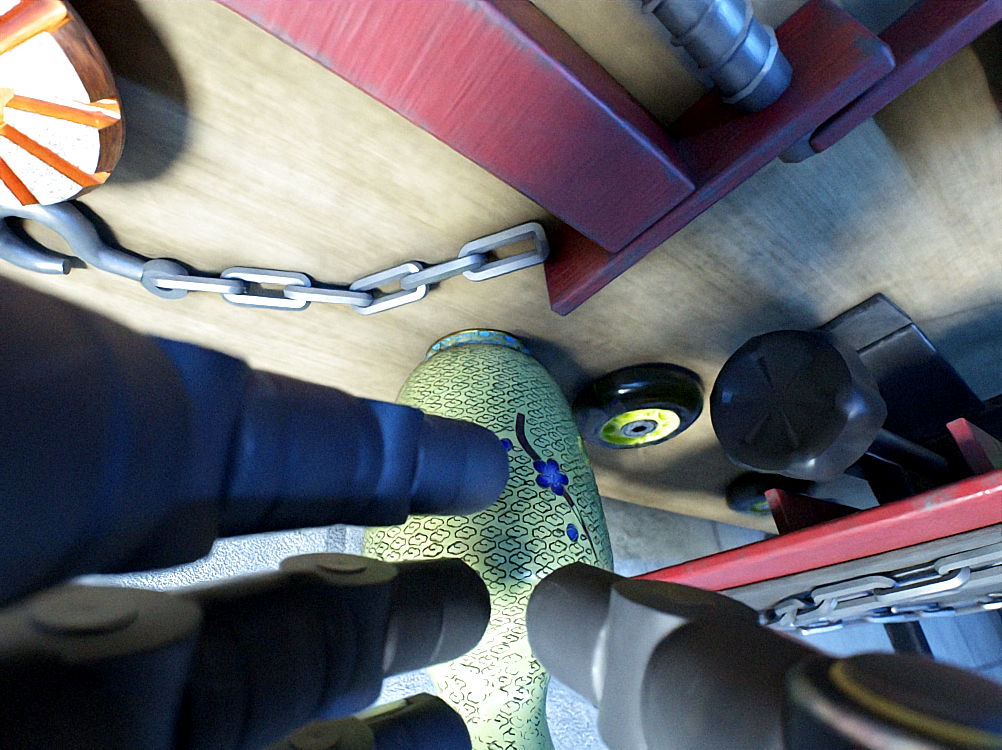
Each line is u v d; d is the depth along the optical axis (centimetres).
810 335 16.9
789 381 17.4
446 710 9.8
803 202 17.8
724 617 7.2
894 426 26.3
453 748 9.2
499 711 15.5
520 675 16.0
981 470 15.2
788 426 17.0
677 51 13.2
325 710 6.9
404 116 11.2
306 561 8.5
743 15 10.5
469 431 9.8
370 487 7.4
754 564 19.6
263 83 13.4
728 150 12.7
